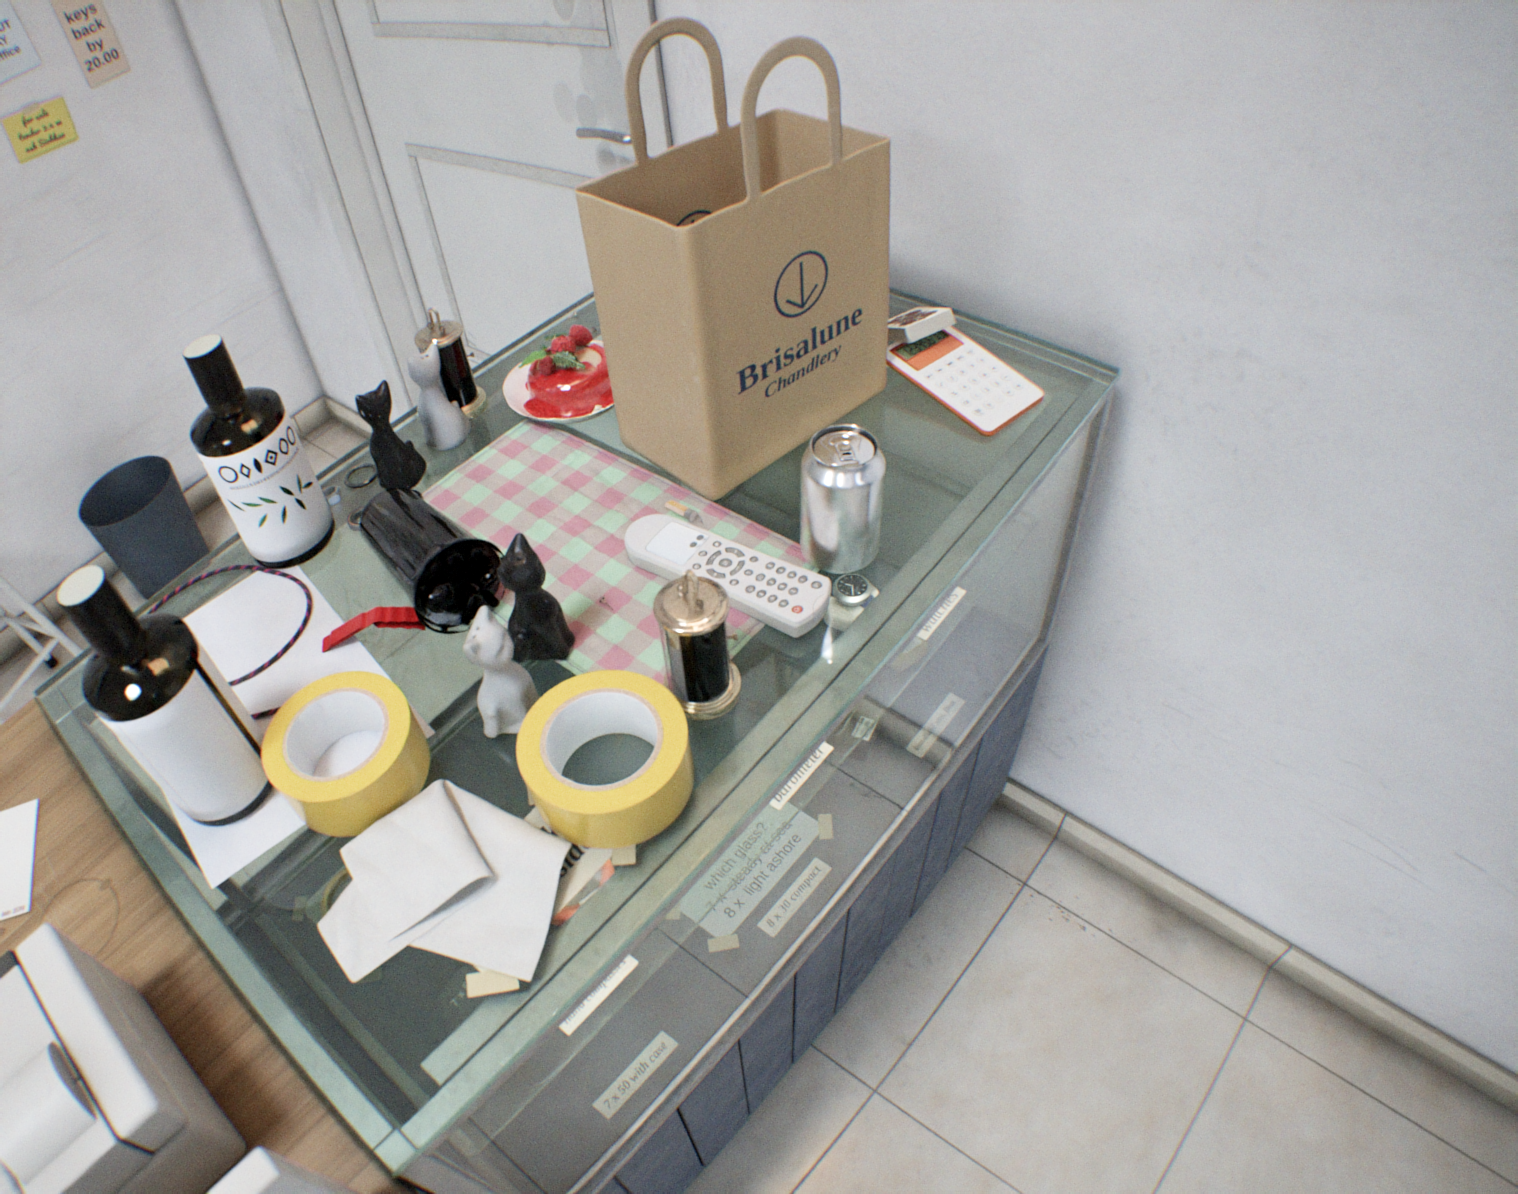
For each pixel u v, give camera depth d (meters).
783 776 0.671
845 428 0.732
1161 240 0.835
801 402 0.867
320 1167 0.543
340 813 0.654
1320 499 0.872
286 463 0.818
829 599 0.756
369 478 0.954
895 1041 1.402
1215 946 1.397
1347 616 0.924
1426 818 0.983
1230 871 1.314
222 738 0.648
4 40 1.631
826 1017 1.306
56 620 2.369
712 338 0.746
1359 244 0.693
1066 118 0.822
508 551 0.697
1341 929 1.197
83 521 2.153
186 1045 0.608
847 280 0.813
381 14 1.580
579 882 0.631
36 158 1.801
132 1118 0.455
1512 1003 1.037
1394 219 0.660
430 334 0.946
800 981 1.054
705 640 0.647
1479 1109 1.143
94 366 2.155
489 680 0.683
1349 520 0.859
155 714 0.593
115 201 1.992
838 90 0.678
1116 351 0.958
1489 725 0.856
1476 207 0.613
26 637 2.131
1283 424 0.856
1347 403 0.789
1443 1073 1.182
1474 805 0.922
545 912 0.611
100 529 2.111
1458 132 0.593
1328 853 1.139
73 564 2.351
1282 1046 1.263
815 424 0.899
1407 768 0.967
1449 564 0.797
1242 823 1.238
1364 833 1.072
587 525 0.864
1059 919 1.487
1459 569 0.792
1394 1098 1.175
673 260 0.692
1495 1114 1.135
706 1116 1.052
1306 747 1.073
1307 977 1.297
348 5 1.623
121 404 2.260
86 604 0.546
